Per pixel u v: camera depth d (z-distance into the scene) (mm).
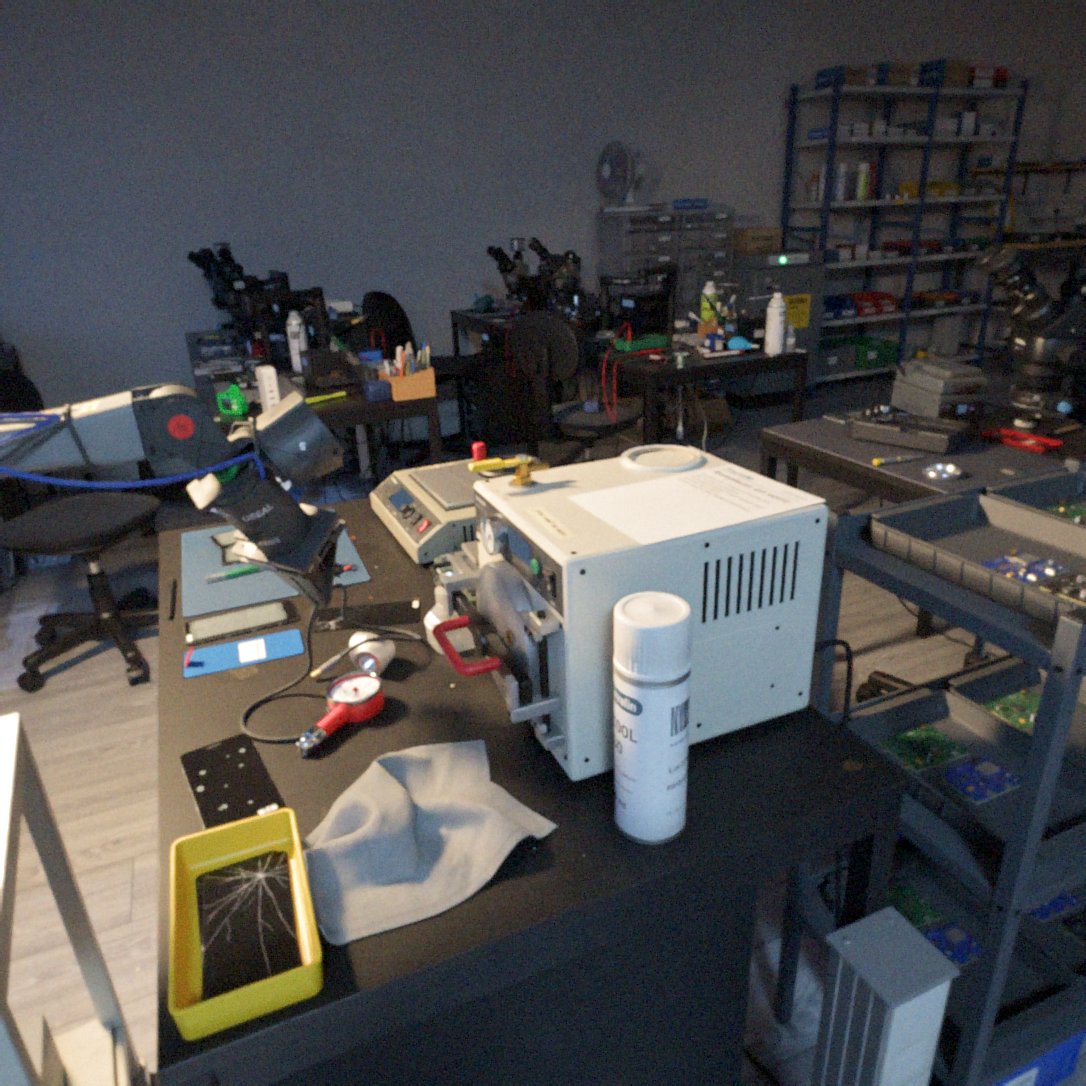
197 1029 552
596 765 778
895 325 6119
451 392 4870
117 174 3828
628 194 4662
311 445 767
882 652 2400
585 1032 790
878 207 5577
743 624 790
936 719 1155
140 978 1459
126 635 2437
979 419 1942
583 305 3209
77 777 1996
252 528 783
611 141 4743
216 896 667
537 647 763
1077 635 726
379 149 4252
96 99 3700
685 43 4723
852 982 759
